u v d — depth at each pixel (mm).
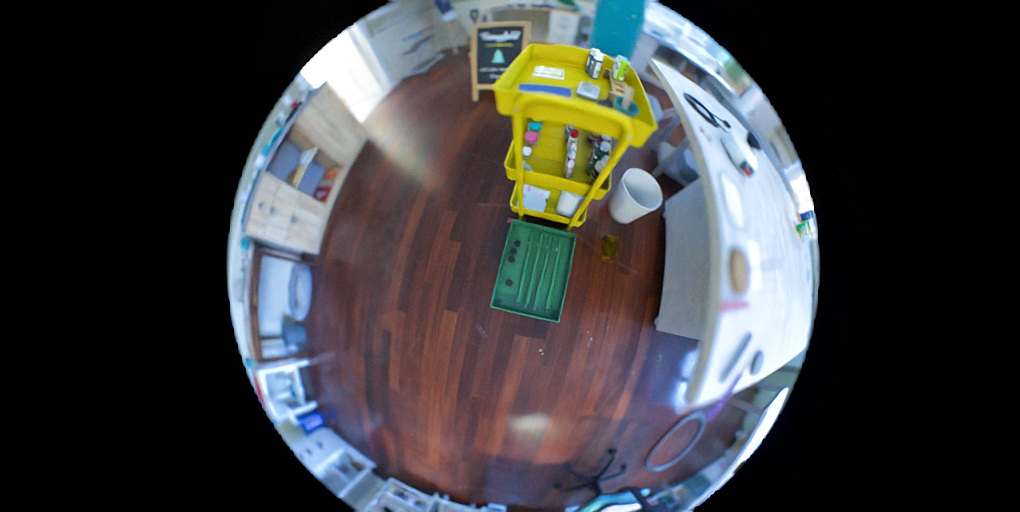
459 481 771
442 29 1141
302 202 716
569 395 911
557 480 784
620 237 1040
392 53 924
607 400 899
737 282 134
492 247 1032
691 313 623
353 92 1149
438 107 1230
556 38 1172
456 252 1029
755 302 140
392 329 963
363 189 1111
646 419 859
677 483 611
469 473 795
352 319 966
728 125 191
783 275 144
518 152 441
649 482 698
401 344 951
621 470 774
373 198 1094
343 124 800
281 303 774
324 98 443
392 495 439
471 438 859
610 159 382
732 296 143
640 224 1054
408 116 1228
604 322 972
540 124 617
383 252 1033
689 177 949
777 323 128
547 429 874
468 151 1132
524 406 902
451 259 1024
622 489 442
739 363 127
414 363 935
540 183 611
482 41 697
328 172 970
